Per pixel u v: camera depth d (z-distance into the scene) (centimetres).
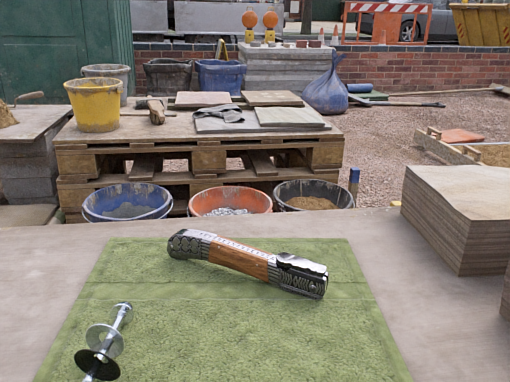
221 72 371.5
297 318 25.0
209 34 628.4
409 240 34.4
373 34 871.0
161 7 589.4
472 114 415.4
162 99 235.8
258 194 169.3
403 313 26.3
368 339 23.6
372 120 384.2
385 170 269.3
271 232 35.0
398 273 30.2
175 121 194.2
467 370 22.2
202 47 455.2
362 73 495.5
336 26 815.4
